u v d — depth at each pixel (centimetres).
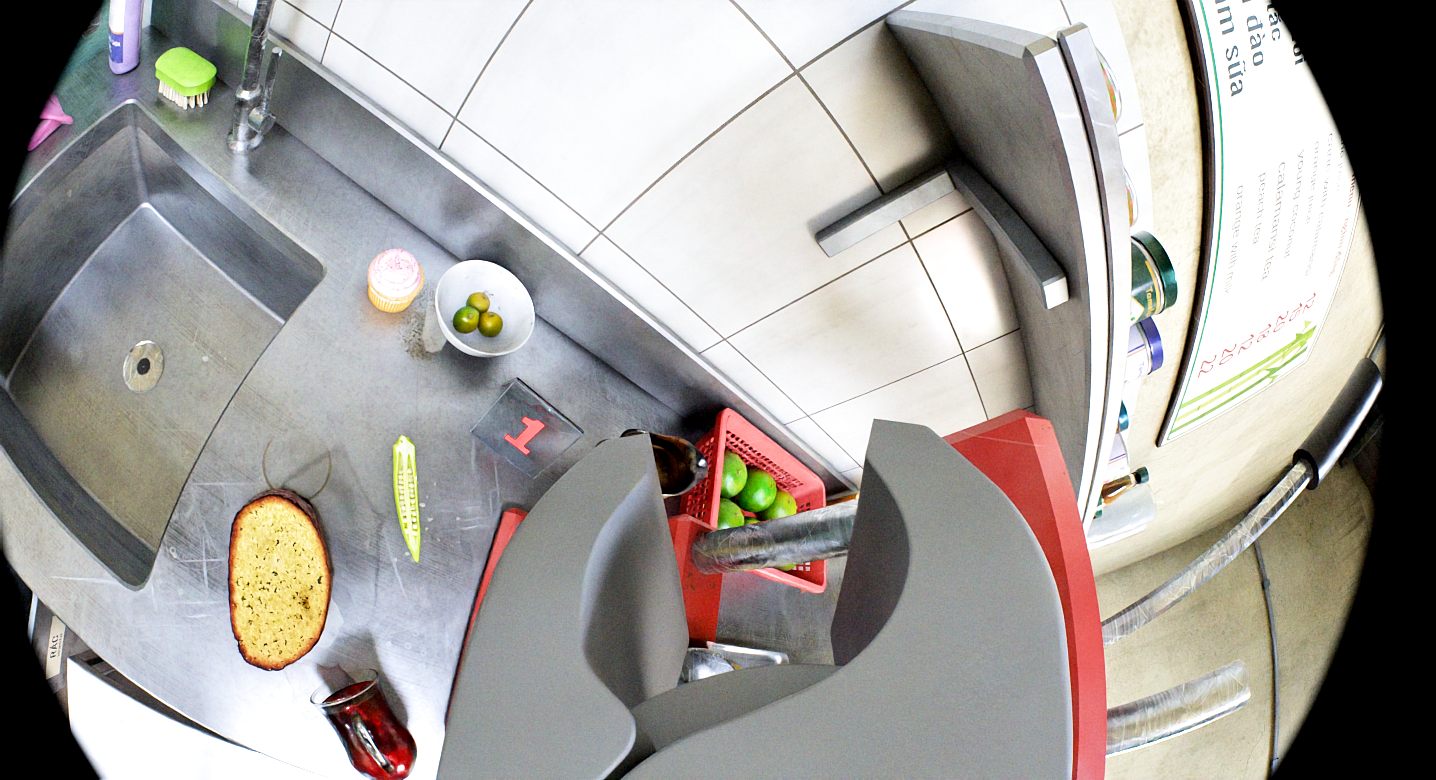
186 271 27.1
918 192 30.2
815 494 70.4
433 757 22.1
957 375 49.5
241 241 28.1
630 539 7.5
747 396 58.1
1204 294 25.0
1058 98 8.8
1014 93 11.0
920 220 34.0
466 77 27.4
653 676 8.4
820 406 59.2
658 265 43.6
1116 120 12.3
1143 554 125.8
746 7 22.1
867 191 33.0
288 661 16.6
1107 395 20.2
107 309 15.7
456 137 32.4
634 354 53.2
